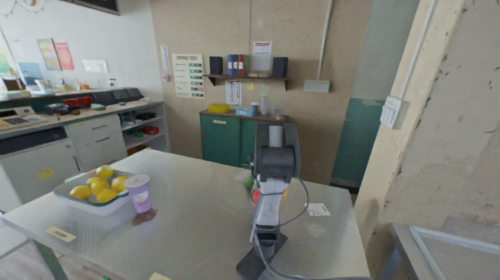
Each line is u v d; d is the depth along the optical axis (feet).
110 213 2.408
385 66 5.734
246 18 6.556
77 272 4.430
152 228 2.218
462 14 1.754
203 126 7.624
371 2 5.327
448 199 2.348
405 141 2.309
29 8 9.858
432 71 1.998
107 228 2.200
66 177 5.833
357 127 6.609
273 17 6.270
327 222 2.381
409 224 2.624
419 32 2.406
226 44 7.107
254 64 7.015
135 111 9.853
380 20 5.396
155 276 1.714
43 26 9.986
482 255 2.226
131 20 8.096
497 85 1.842
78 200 2.314
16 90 12.054
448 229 2.584
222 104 7.847
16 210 2.424
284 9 6.085
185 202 2.656
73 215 2.372
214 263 1.844
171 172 3.390
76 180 2.736
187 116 8.928
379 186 2.843
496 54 1.771
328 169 7.525
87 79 10.308
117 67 9.292
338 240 2.134
